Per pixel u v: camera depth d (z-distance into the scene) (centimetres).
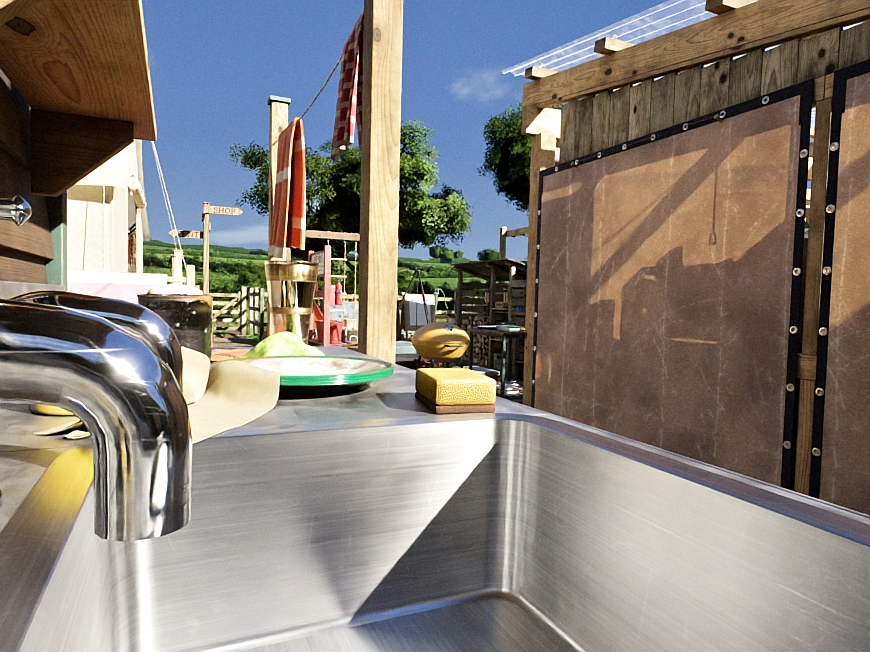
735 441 196.4
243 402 53.0
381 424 45.6
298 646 40.8
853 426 162.6
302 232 226.0
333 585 43.5
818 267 172.3
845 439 164.5
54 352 12.2
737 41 197.4
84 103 80.3
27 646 16.9
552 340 291.7
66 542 23.0
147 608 38.2
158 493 13.2
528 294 312.9
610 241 253.1
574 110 280.6
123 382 12.8
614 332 250.5
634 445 41.7
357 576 44.2
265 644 40.9
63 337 12.3
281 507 41.9
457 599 47.4
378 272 128.1
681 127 218.0
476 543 48.4
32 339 12.0
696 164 211.8
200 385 54.3
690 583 32.8
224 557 40.3
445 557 47.3
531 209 310.6
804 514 28.0
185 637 39.3
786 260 180.5
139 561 37.9
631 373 241.1
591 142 269.0
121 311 27.8
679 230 218.6
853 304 162.7
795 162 178.2
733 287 197.5
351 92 135.3
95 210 360.1
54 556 21.6
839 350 166.0
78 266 358.2
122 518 13.0
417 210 2662.7
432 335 449.5
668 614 34.1
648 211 232.8
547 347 295.6
